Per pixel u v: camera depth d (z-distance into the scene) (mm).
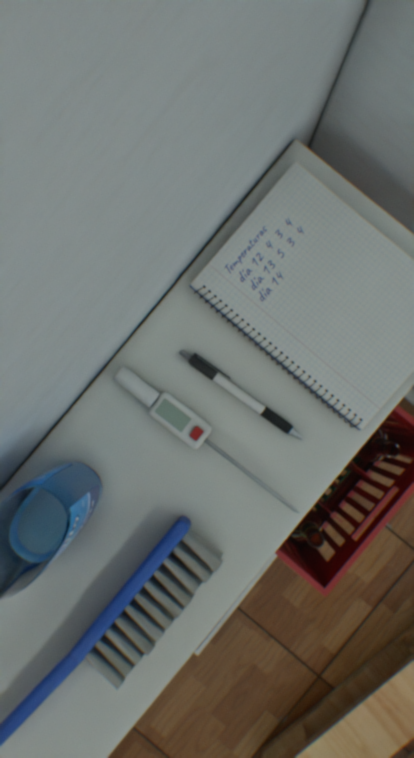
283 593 1707
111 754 1696
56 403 510
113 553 564
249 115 390
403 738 1553
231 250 562
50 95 183
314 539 1012
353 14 435
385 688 1557
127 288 435
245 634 1704
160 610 530
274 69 365
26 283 270
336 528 1067
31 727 560
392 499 942
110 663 539
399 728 1553
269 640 1703
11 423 428
